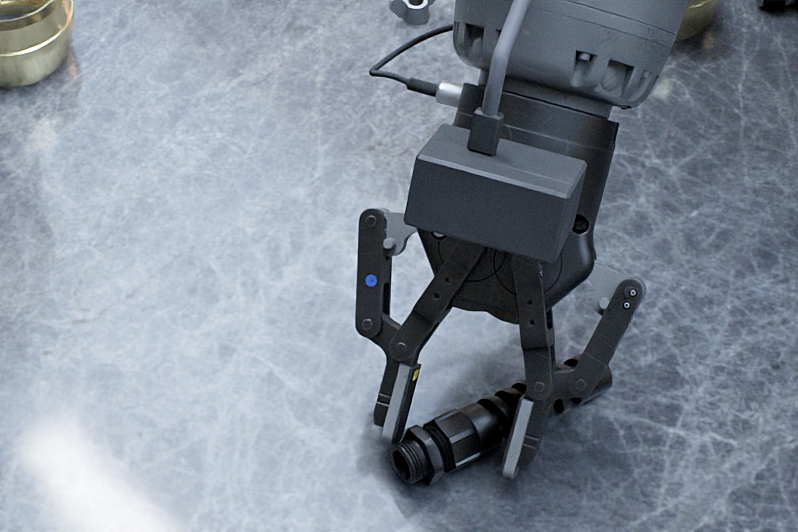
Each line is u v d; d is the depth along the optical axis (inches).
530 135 35.44
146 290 40.61
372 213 37.03
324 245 41.52
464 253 36.44
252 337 39.81
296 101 44.44
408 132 43.82
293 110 44.24
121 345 39.62
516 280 36.27
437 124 44.00
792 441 38.20
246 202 42.32
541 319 36.31
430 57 45.48
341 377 39.16
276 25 46.16
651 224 42.05
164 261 41.15
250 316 40.18
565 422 38.48
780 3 46.62
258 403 38.69
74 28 46.03
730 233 41.91
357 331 37.15
